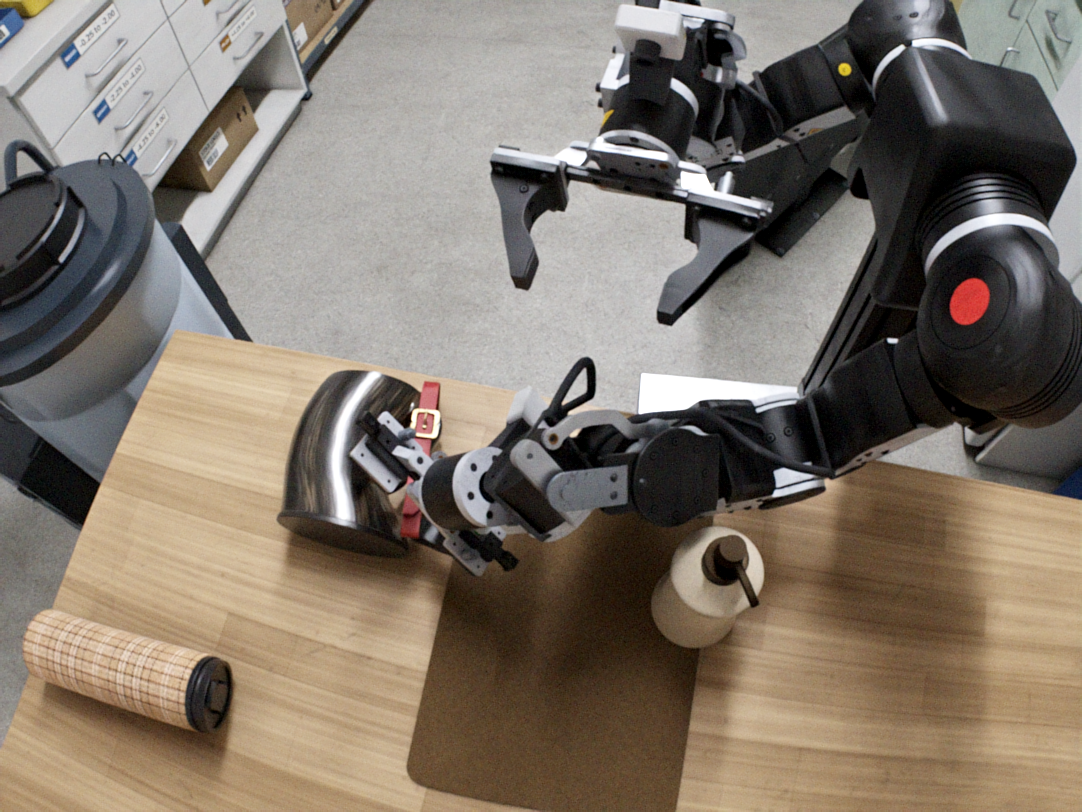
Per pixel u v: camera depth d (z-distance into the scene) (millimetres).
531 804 526
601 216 1988
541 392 1724
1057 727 515
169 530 653
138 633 602
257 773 541
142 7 1348
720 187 390
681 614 531
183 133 1654
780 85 572
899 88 427
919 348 399
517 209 416
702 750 542
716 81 510
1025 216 363
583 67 2343
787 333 1778
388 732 560
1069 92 1139
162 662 524
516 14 2542
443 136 2188
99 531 653
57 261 652
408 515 588
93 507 667
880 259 477
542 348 1784
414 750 550
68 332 644
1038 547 601
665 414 482
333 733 560
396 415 649
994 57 1618
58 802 519
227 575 630
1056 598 574
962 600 585
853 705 550
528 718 561
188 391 729
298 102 2211
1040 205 383
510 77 2329
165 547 644
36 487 819
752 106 616
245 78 2209
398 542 590
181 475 681
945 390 386
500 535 590
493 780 537
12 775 529
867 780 516
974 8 1757
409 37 2498
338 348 1812
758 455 486
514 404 536
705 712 558
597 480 435
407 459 522
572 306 1841
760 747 540
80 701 567
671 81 407
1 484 1659
